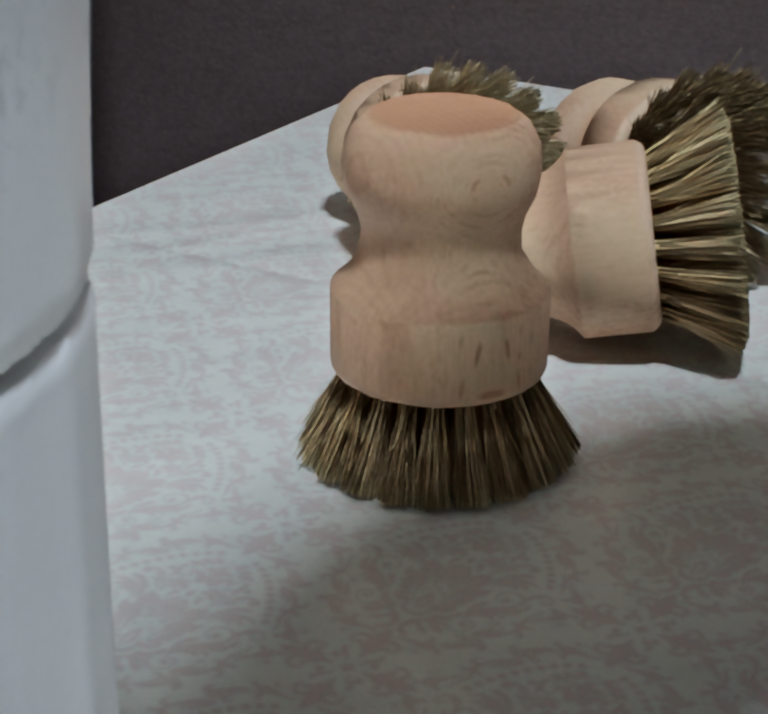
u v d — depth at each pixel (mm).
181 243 700
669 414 566
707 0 1497
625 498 516
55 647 119
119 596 465
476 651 444
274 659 440
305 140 822
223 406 568
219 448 542
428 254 493
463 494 505
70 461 118
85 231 119
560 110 708
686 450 543
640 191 573
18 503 111
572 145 699
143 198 747
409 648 445
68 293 115
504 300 500
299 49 1711
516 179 488
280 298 650
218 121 1785
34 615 115
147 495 515
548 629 453
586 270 575
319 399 545
